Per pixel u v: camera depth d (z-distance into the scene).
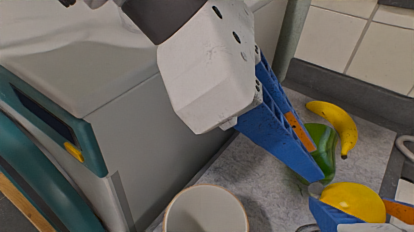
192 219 0.387
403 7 0.507
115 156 0.332
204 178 0.488
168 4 0.144
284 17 0.669
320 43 0.643
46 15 0.381
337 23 0.599
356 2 0.558
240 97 0.133
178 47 0.147
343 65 0.639
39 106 0.309
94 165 0.314
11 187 1.133
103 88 0.272
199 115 0.144
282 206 0.456
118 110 0.301
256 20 0.500
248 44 0.171
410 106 0.594
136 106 0.323
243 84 0.134
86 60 0.305
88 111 0.267
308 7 0.623
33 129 0.429
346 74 0.648
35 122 0.374
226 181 0.486
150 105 0.345
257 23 0.510
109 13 0.398
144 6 0.147
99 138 0.296
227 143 0.557
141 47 0.332
